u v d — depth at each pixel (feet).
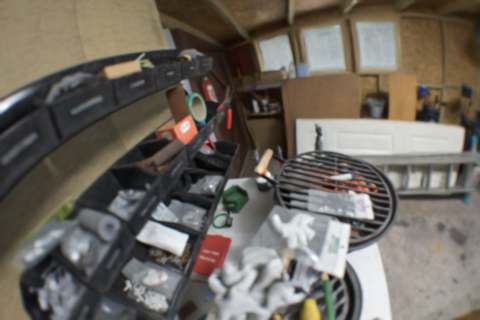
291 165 1.615
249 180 2.677
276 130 8.251
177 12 3.427
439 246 2.488
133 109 1.270
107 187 0.944
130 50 1.189
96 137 0.925
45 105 0.342
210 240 1.742
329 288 0.756
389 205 1.105
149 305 0.734
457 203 2.997
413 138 4.008
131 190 0.963
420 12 2.660
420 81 4.142
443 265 1.999
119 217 0.630
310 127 5.853
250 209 2.160
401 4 2.720
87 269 0.458
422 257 2.603
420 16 2.675
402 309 1.859
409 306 1.809
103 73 0.630
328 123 5.471
